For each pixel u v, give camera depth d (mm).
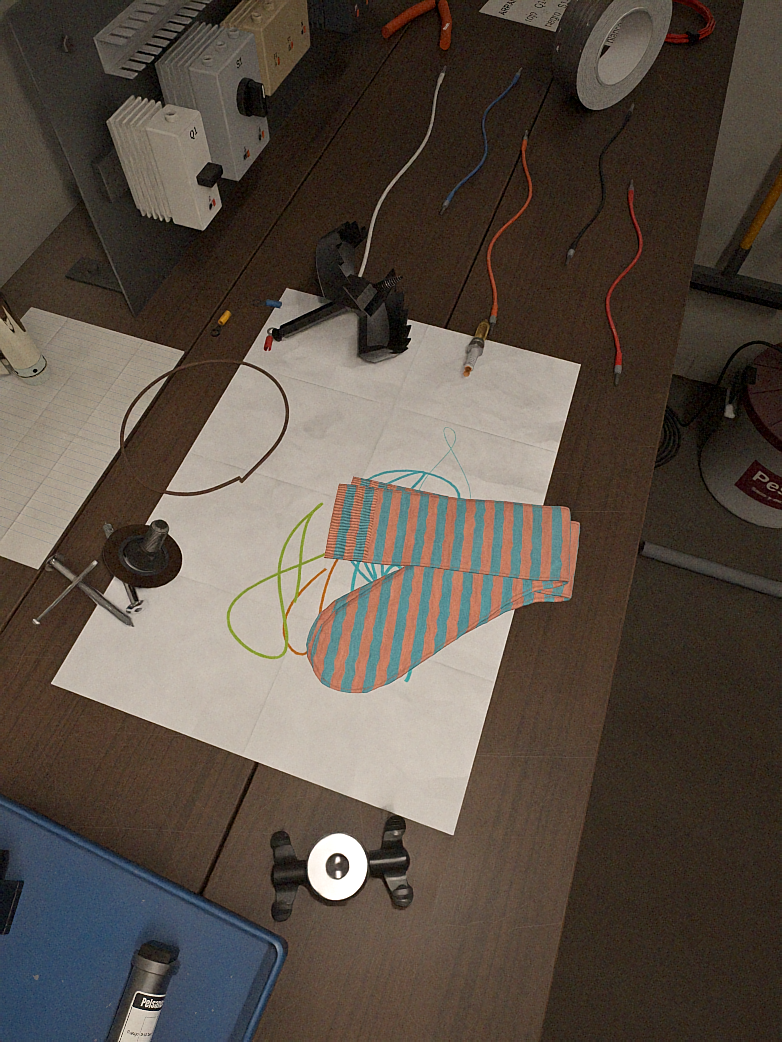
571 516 546
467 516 535
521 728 463
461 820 434
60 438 577
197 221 570
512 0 957
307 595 508
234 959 394
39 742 455
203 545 528
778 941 1126
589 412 598
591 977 1099
